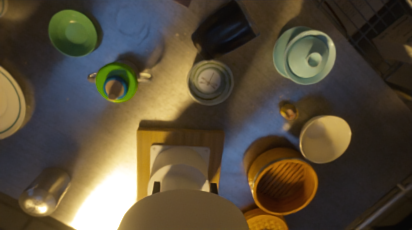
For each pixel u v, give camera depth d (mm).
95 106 578
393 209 1836
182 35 543
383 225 1881
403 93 736
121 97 488
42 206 550
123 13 519
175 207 139
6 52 525
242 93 598
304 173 674
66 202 656
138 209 145
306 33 494
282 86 600
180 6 523
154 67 560
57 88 558
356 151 679
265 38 560
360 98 628
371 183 720
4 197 1537
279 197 694
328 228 764
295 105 619
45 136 592
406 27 719
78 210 667
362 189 725
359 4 921
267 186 678
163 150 604
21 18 506
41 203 547
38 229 1634
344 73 602
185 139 605
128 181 651
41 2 500
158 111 595
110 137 606
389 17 1370
